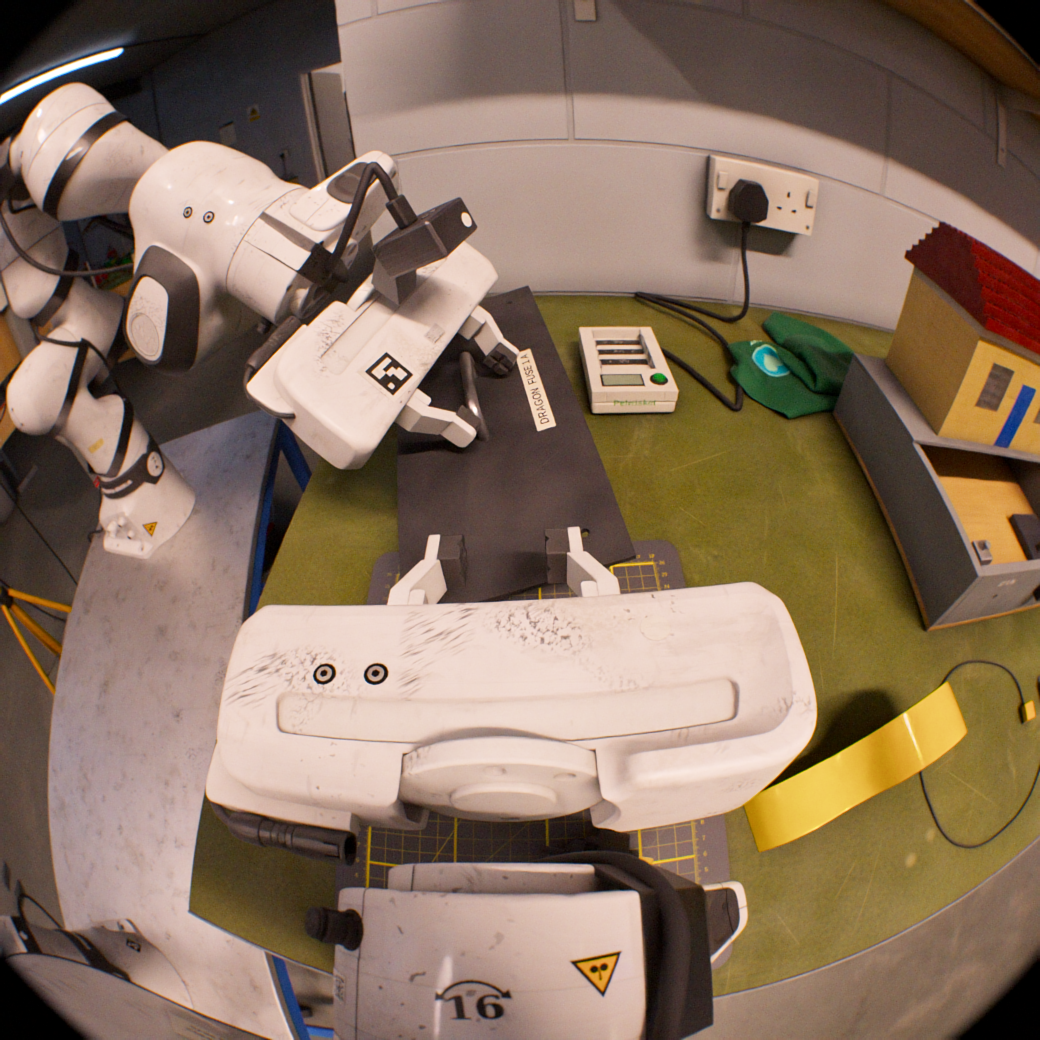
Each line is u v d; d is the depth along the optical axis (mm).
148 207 195
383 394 253
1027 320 190
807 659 276
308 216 224
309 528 380
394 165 234
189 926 262
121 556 610
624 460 407
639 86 390
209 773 123
